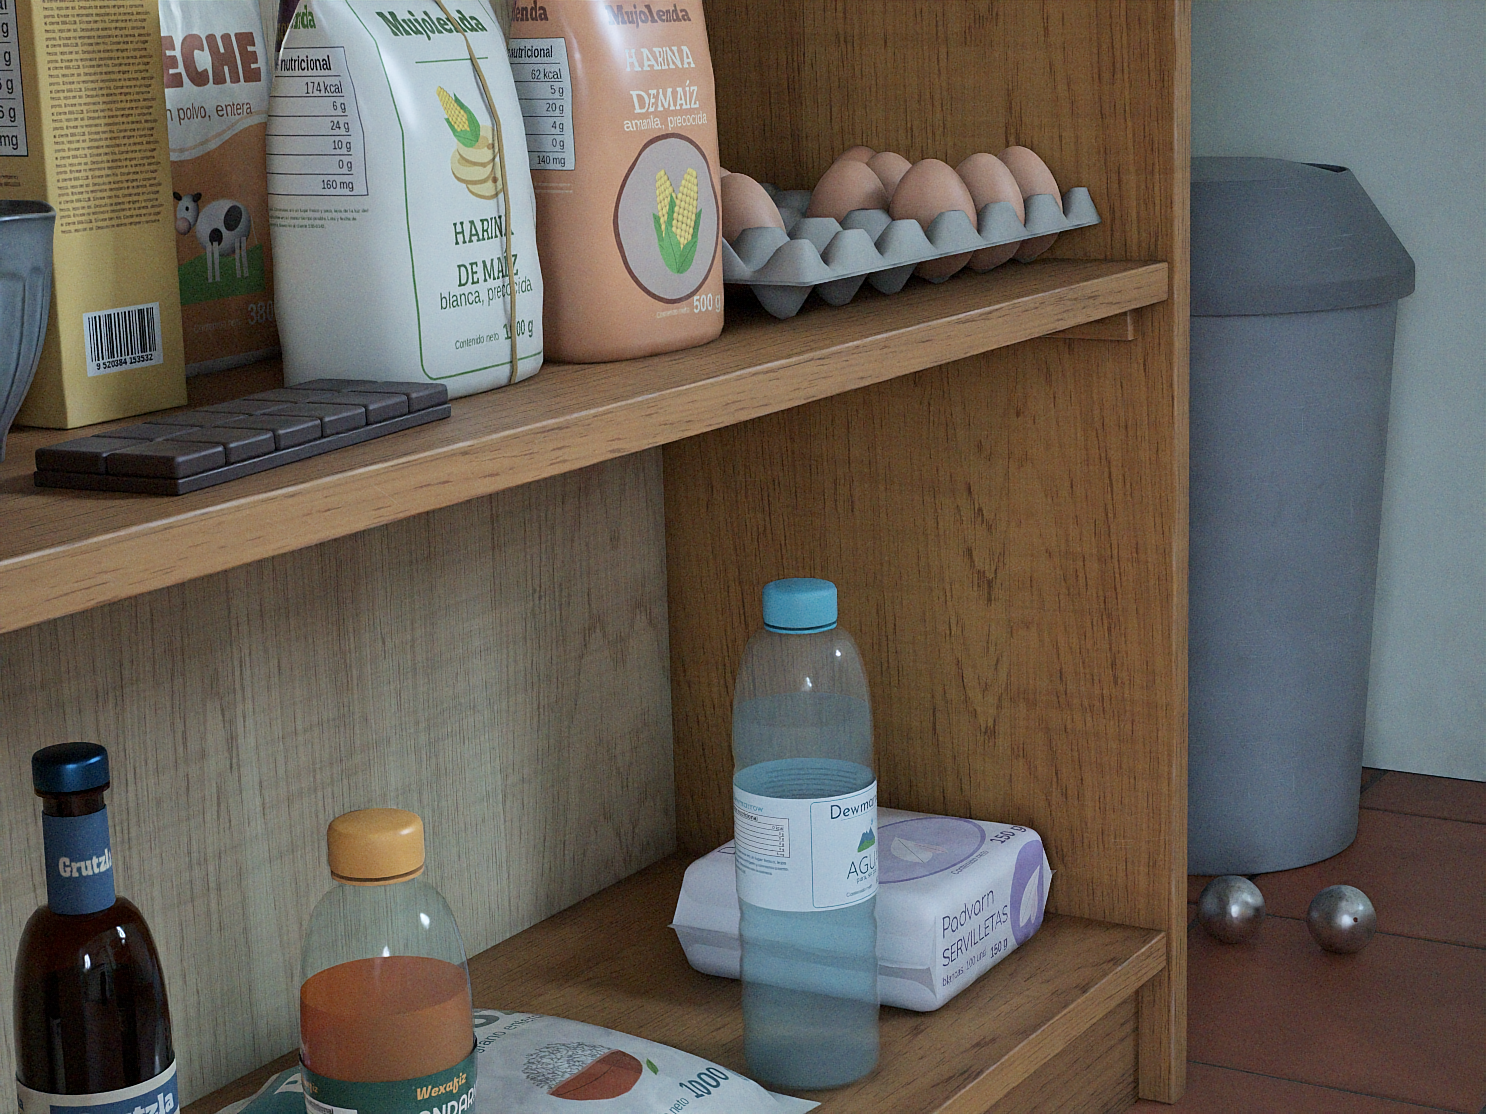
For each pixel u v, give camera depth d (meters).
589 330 1.055
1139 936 1.444
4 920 1.155
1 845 1.150
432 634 1.393
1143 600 1.421
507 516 1.441
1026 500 1.446
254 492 0.806
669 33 1.072
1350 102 1.990
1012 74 1.403
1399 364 2.008
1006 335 1.224
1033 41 1.393
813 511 1.518
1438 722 2.046
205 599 1.245
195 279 1.050
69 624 1.173
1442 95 1.953
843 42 1.451
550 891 1.504
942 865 1.377
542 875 1.496
